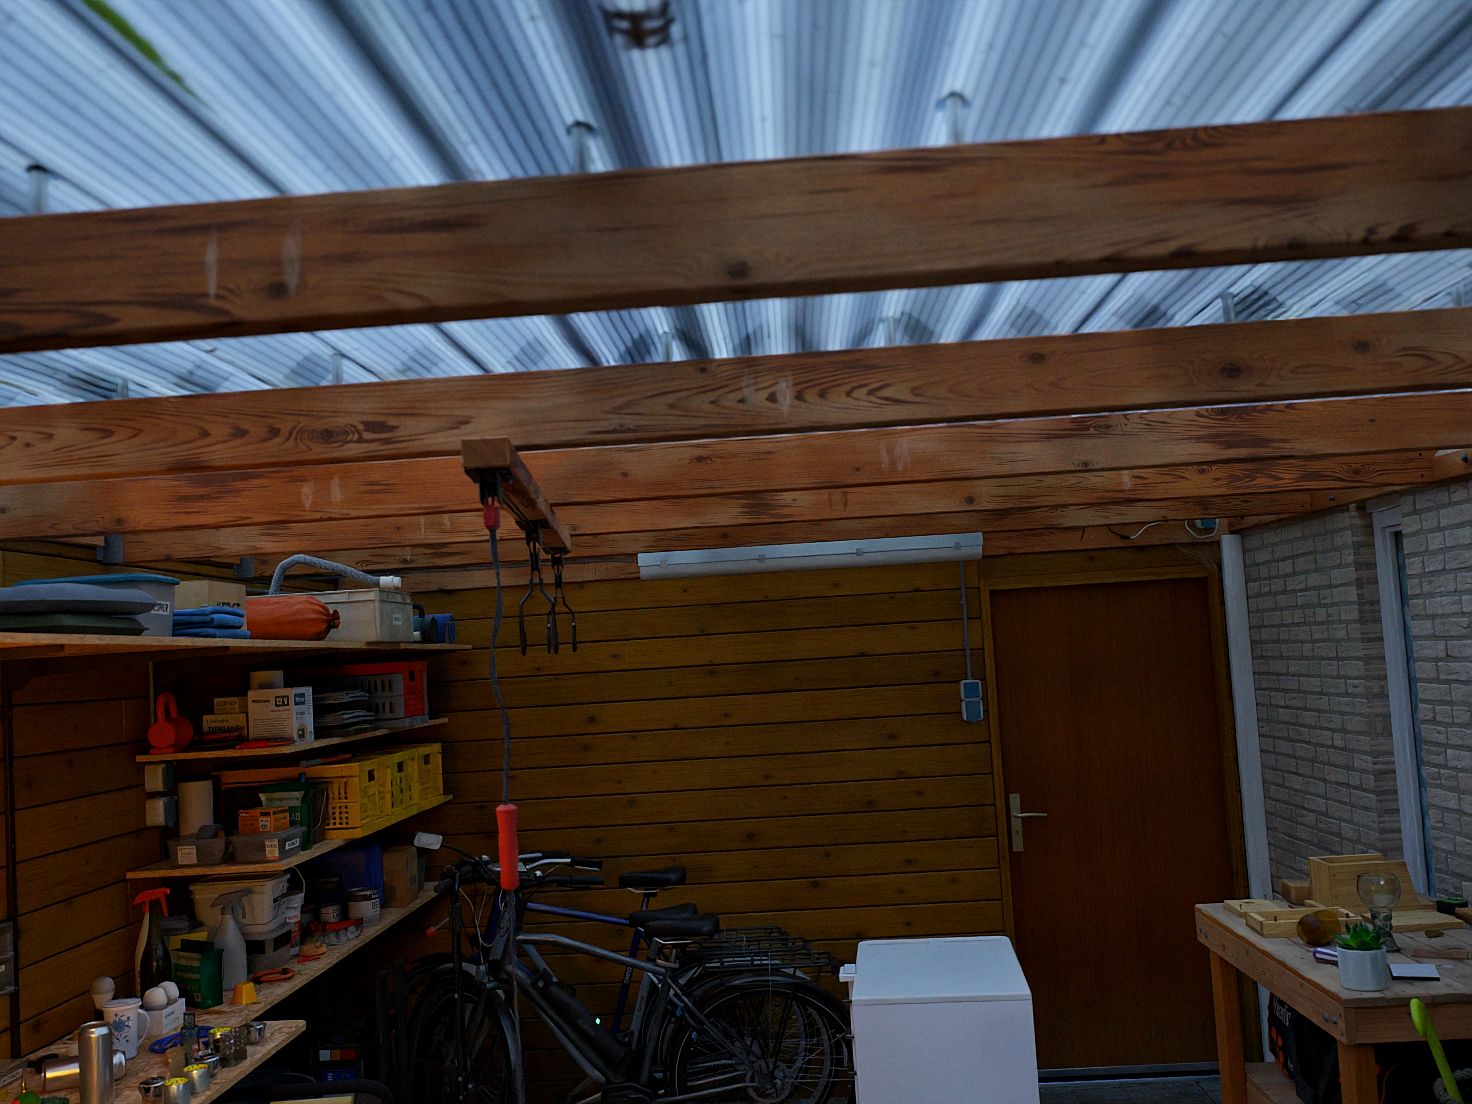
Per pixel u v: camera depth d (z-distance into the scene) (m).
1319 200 1.279
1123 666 5.887
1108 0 1.034
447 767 5.971
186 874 3.983
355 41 1.073
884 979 4.043
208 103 1.119
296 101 1.195
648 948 5.878
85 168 1.253
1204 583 5.891
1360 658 4.680
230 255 1.325
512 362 2.217
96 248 1.332
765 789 5.893
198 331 1.341
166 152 1.321
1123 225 1.286
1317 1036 3.635
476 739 5.973
